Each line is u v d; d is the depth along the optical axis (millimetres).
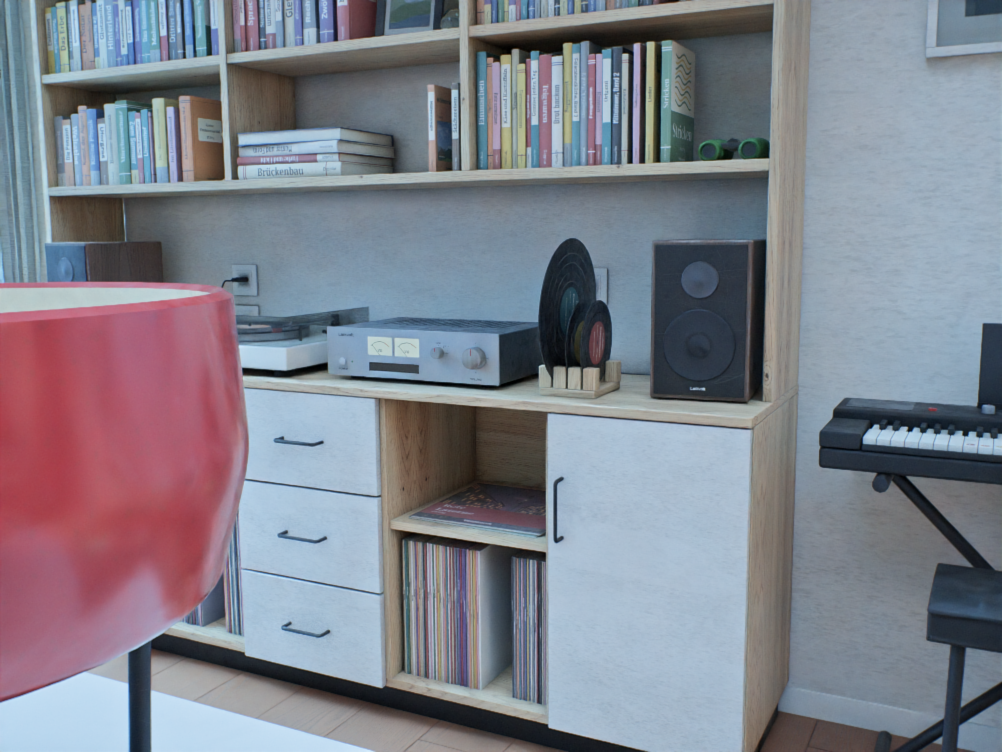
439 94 2201
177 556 276
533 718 2069
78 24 2644
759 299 1993
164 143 2559
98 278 2649
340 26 2265
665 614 1883
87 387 242
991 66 1916
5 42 3050
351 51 2260
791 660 2248
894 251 2038
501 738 2157
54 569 239
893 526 2109
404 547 2210
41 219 3177
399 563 2228
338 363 2247
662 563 1873
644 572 1892
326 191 2624
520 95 2090
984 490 2020
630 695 1939
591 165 2039
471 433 2498
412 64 2443
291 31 2339
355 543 2198
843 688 2202
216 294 303
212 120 2581
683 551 1850
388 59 2369
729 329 1877
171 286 378
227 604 2479
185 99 2506
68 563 241
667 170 1942
